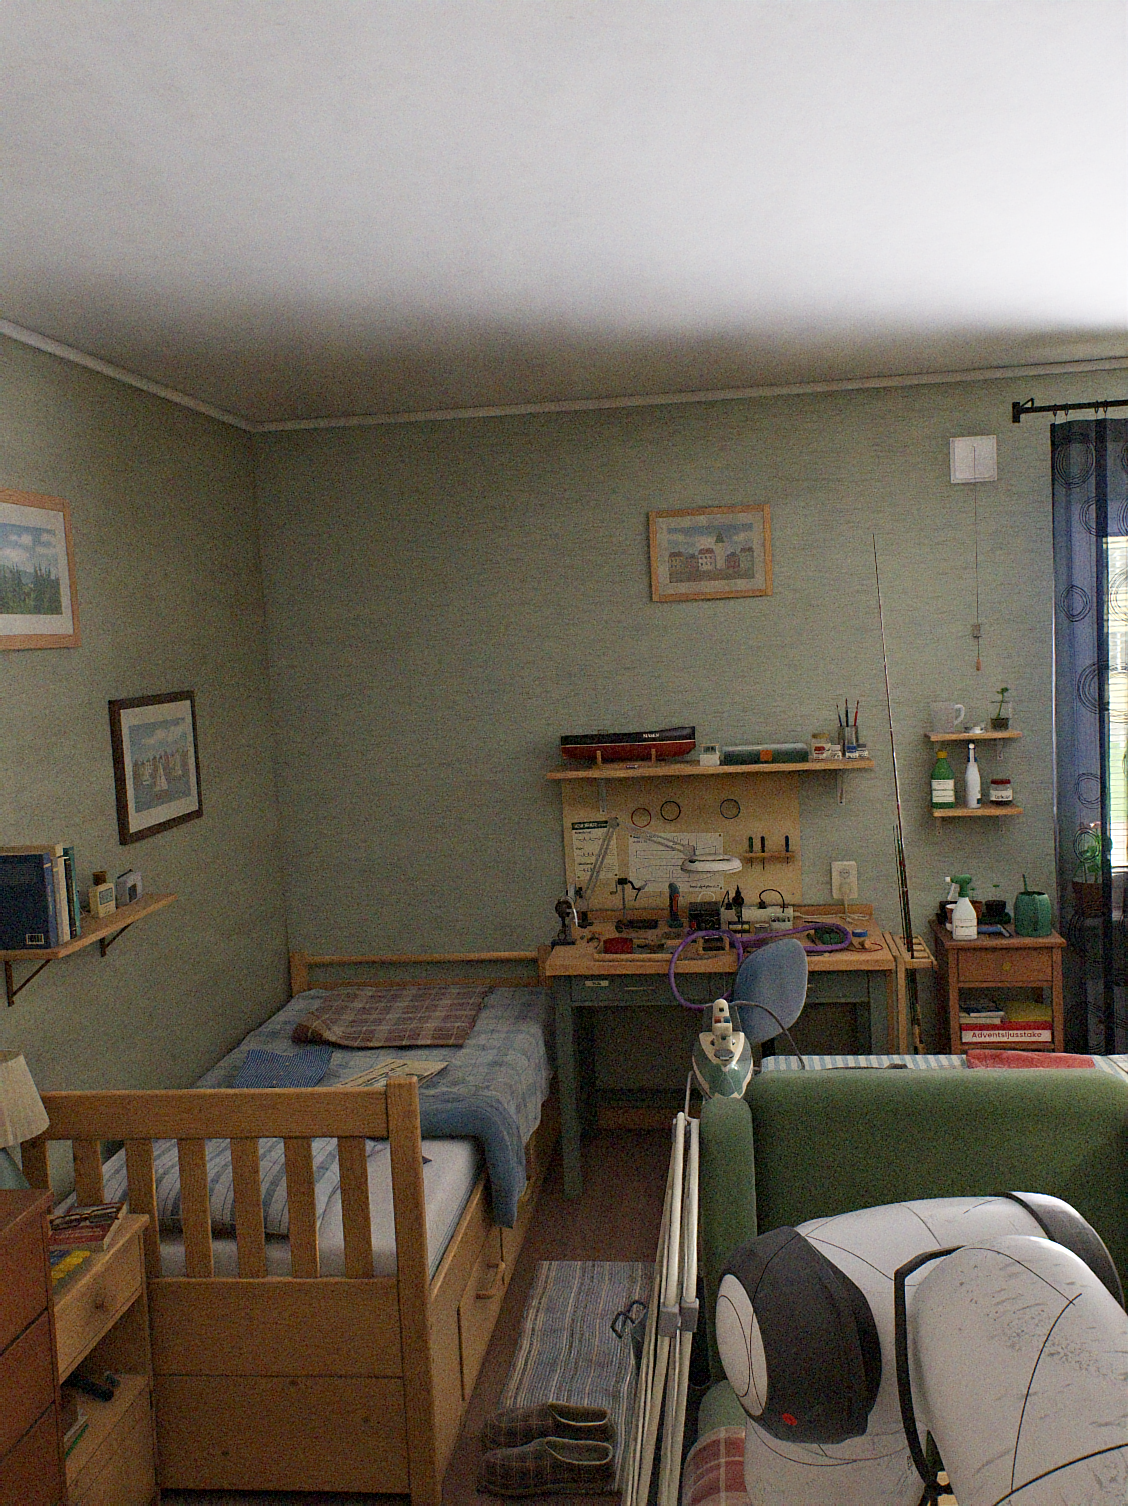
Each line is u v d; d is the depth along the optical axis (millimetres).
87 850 3390
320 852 4791
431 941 4773
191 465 4141
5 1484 2138
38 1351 2243
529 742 4662
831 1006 4623
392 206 2406
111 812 3525
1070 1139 2052
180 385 3944
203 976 4076
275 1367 2769
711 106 2020
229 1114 2729
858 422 4428
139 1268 2722
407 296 3041
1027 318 3631
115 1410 2629
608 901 4670
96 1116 2764
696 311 3331
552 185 2336
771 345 3793
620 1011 4714
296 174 2221
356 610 4691
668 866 4632
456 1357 2983
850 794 4546
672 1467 1606
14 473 3122
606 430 4528
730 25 1754
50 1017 3184
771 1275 694
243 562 4544
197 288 2892
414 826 4740
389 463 4627
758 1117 2119
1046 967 4180
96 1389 2672
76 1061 3298
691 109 2028
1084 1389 574
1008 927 4366
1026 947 4185
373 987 4770
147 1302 2753
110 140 2041
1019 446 4375
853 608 4486
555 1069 4434
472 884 4735
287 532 4694
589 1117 4676
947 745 4492
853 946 4132
